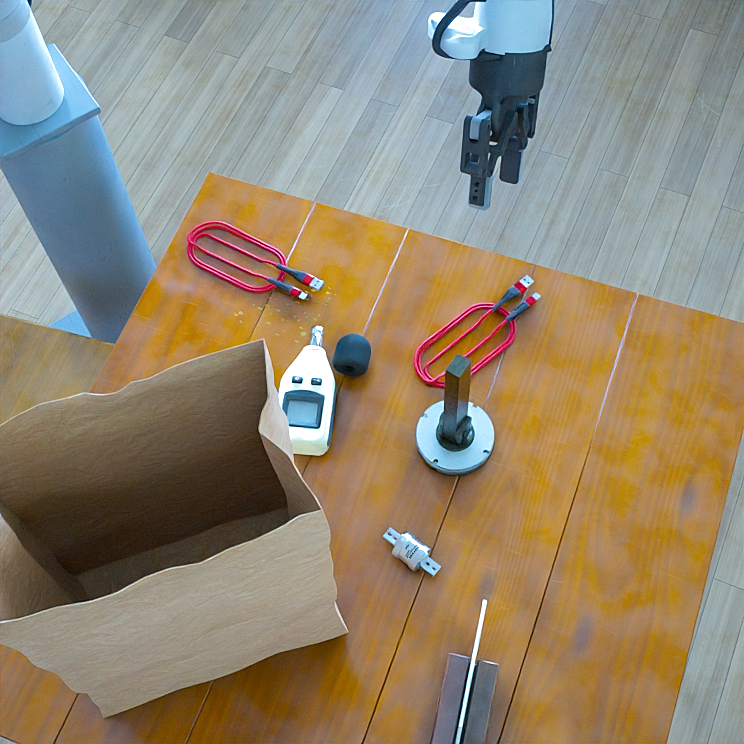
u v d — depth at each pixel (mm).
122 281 1730
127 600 831
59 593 969
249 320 1298
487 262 1320
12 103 1385
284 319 1296
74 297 1775
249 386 939
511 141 1180
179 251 1348
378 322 1288
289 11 2537
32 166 1452
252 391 948
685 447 1198
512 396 1236
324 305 1303
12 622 779
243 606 924
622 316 1277
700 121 2335
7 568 853
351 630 1121
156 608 861
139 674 1029
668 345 1257
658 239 2202
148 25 2537
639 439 1205
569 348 1261
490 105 1089
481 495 1183
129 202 1664
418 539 1163
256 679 1103
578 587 1131
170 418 942
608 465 1192
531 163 2304
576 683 1087
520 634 1112
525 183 2280
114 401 882
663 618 1113
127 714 1093
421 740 1068
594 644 1104
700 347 1254
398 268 1322
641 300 1286
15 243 2268
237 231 1353
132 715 1092
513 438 1212
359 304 1301
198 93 2434
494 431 1217
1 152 1402
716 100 2359
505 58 1059
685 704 1784
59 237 1599
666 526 1157
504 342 1265
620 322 1274
